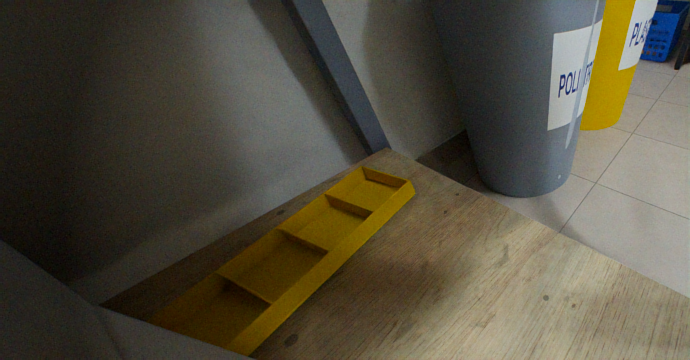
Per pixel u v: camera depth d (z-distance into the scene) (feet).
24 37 0.867
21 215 0.979
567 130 1.979
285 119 1.503
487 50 1.454
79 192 1.058
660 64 4.696
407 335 0.941
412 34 1.910
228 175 1.399
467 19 1.373
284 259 1.160
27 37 0.870
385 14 1.715
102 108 1.029
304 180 1.703
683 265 1.860
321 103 1.616
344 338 0.938
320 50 1.313
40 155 0.964
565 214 2.219
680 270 1.832
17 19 0.848
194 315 0.992
